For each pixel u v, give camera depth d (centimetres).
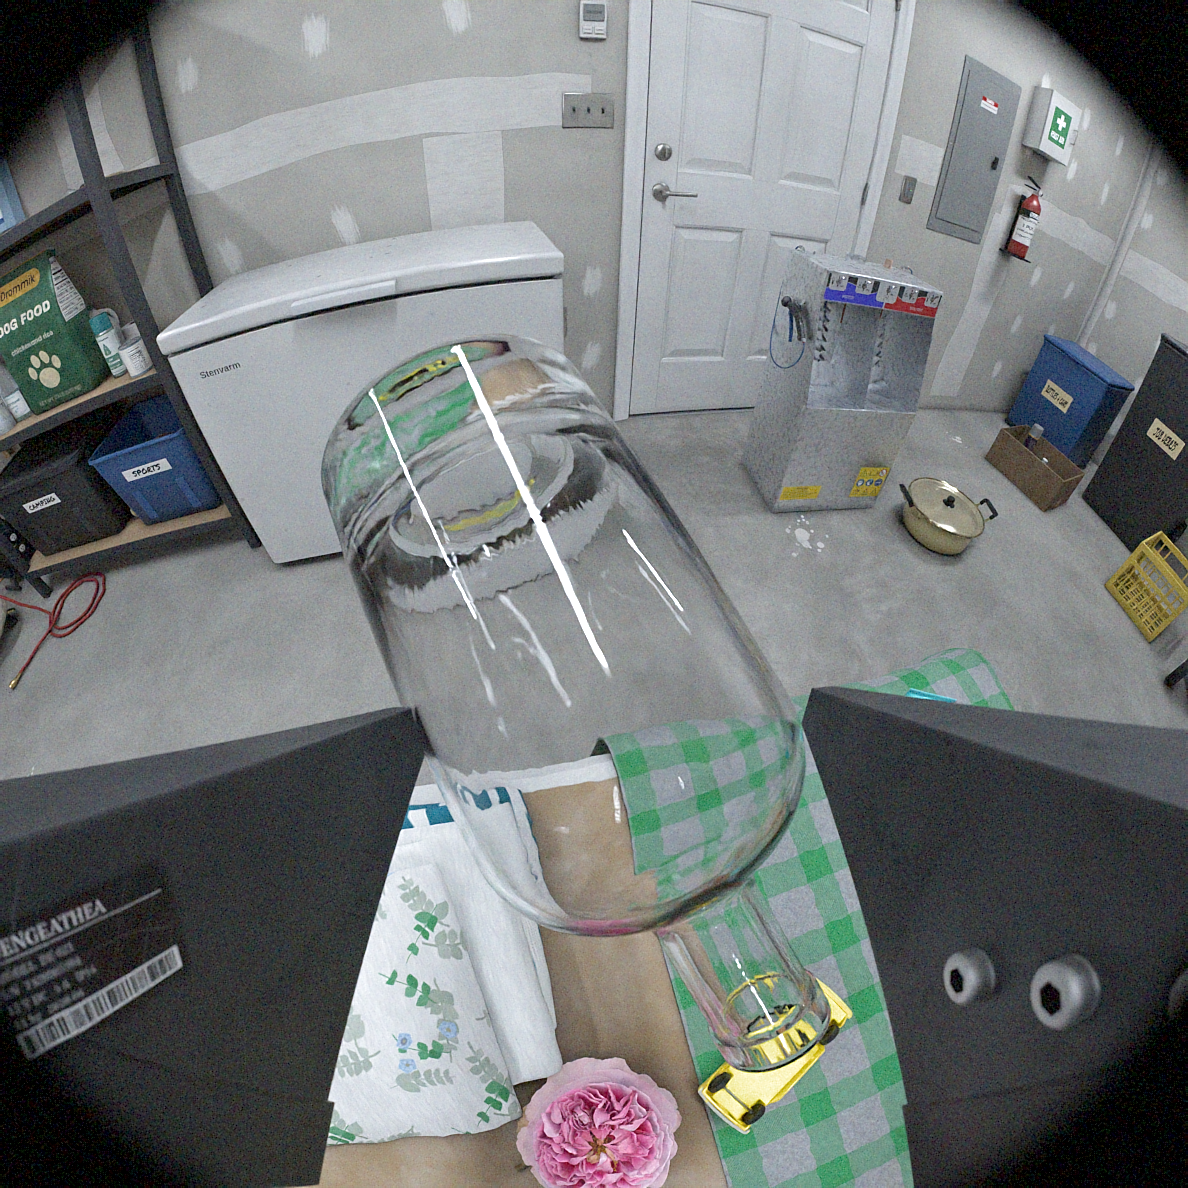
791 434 146.4
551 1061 21.6
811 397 143.1
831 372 149.1
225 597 141.7
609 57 98.4
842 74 103.2
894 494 178.1
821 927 28.1
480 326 106.8
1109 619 136.6
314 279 94.7
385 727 8.6
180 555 154.5
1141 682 117.2
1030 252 158.1
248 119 87.4
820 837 32.5
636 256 152.1
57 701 111.5
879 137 120.8
